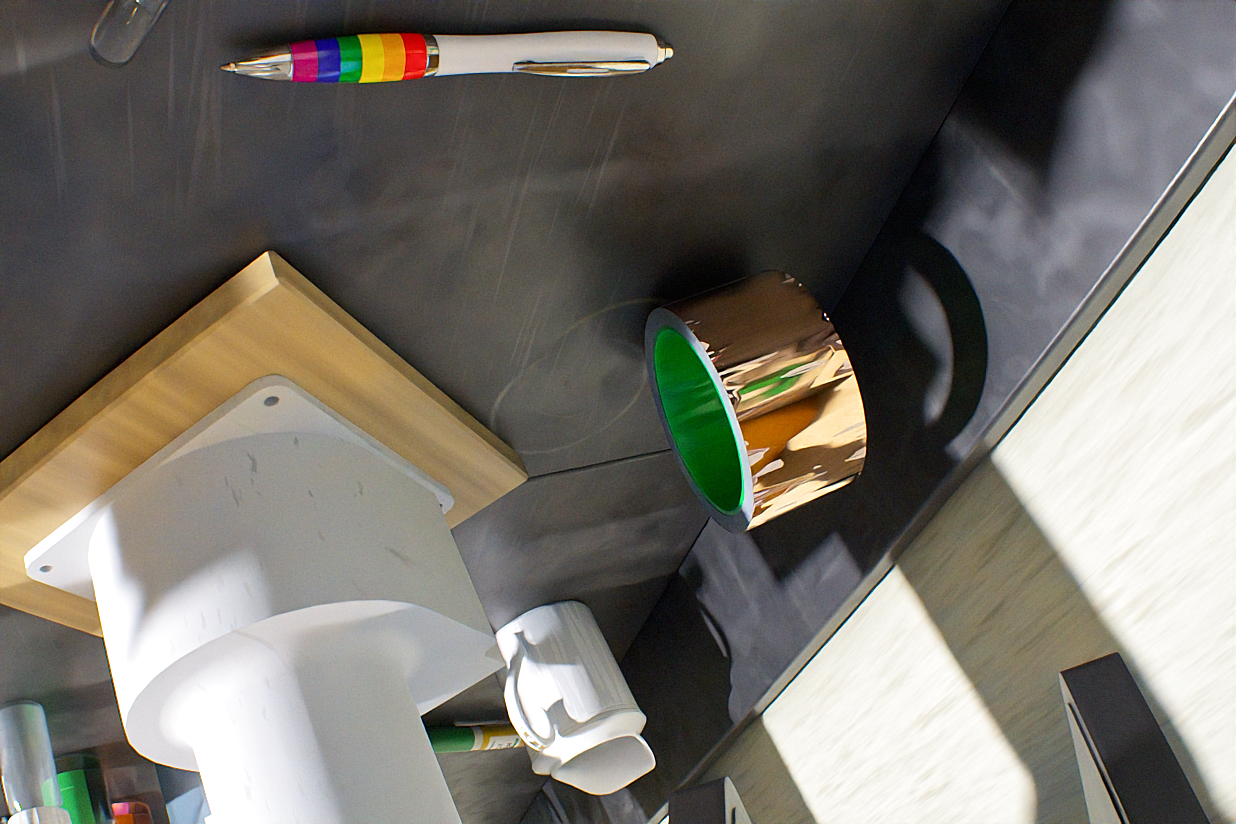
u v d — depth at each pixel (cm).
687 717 69.2
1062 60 36.5
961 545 48.1
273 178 30.2
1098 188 36.2
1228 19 30.2
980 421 43.3
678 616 68.1
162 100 26.4
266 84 27.6
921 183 43.9
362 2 26.9
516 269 38.2
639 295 42.6
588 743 58.3
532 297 39.8
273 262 31.7
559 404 46.3
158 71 25.7
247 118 28.1
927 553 50.2
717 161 38.2
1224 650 36.4
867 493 50.3
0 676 43.7
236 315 31.6
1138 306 37.8
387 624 35.3
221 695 32.7
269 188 30.4
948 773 50.9
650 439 52.2
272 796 30.7
